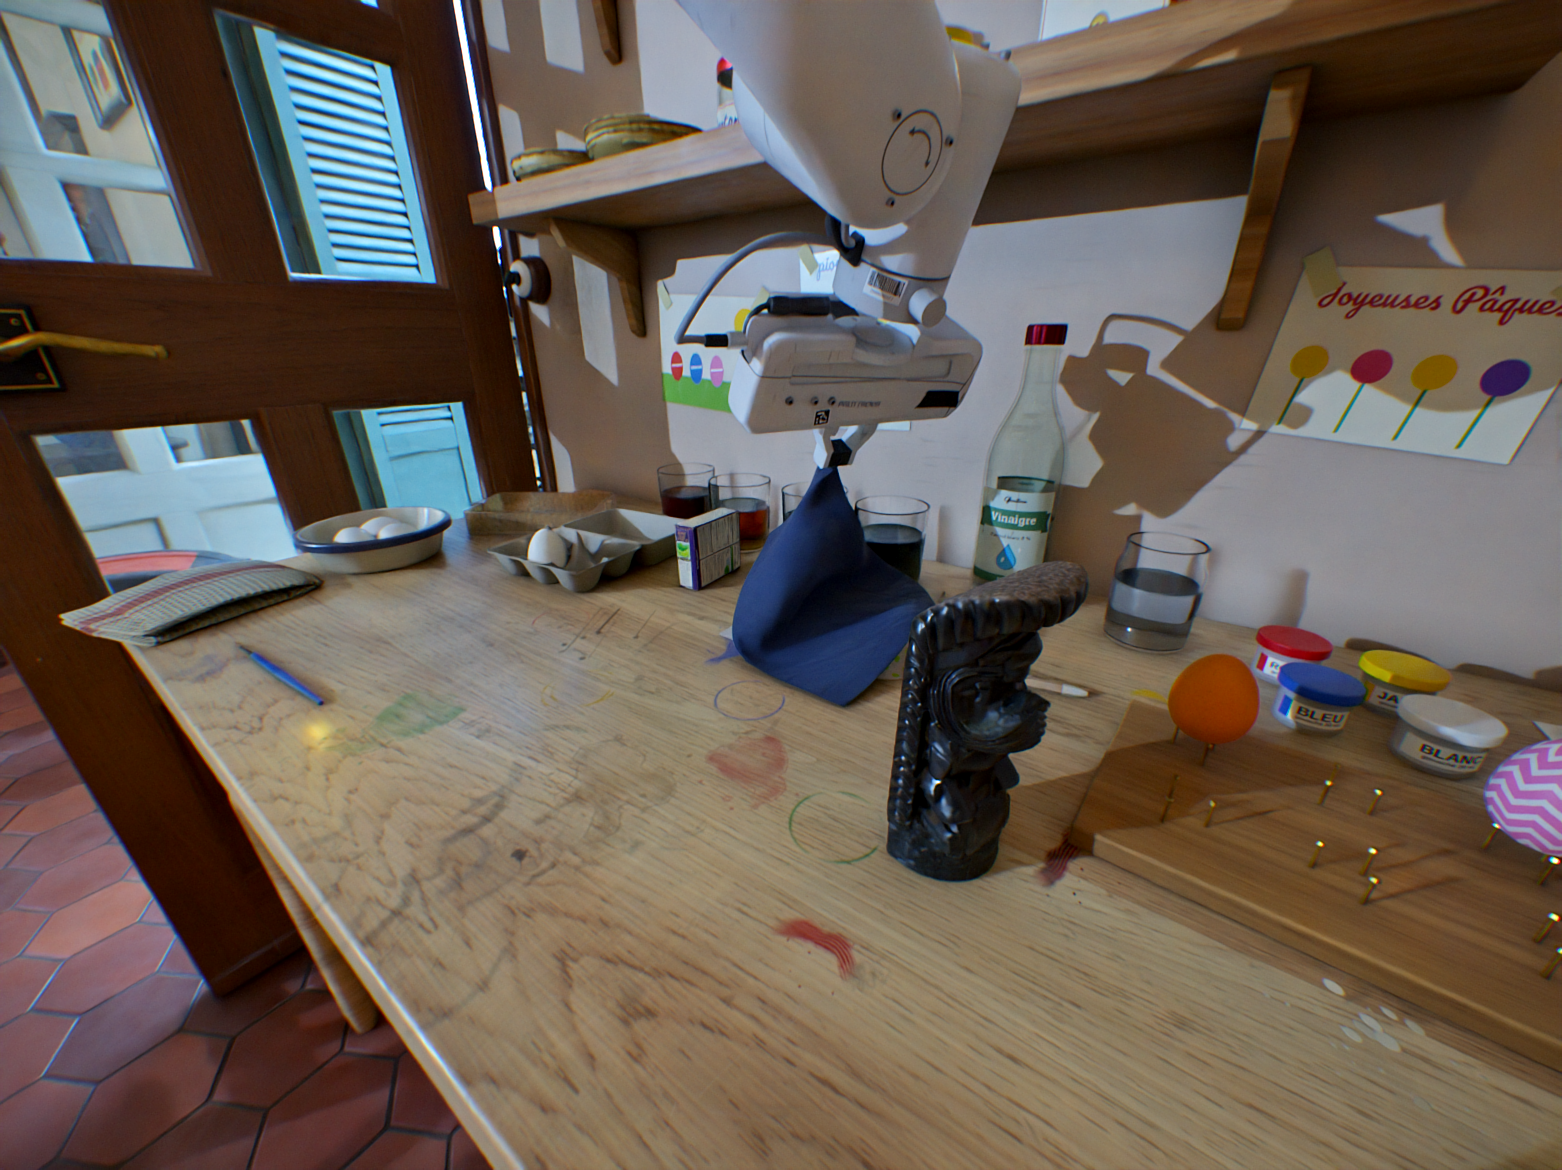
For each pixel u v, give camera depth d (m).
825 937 0.272
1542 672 0.460
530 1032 0.236
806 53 0.218
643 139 0.625
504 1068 0.225
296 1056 0.902
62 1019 0.955
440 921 0.282
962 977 0.255
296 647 0.536
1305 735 0.407
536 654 0.521
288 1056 0.903
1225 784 0.344
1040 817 0.340
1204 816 0.321
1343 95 0.384
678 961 0.263
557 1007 0.245
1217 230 0.486
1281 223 0.464
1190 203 0.491
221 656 0.522
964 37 0.469
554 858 0.316
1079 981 0.253
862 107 0.237
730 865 0.310
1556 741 0.273
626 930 0.277
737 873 0.306
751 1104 0.213
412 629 0.568
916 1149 0.201
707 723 0.425
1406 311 0.439
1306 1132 0.205
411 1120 0.827
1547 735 0.404
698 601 0.624
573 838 0.328
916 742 0.277
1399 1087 0.217
